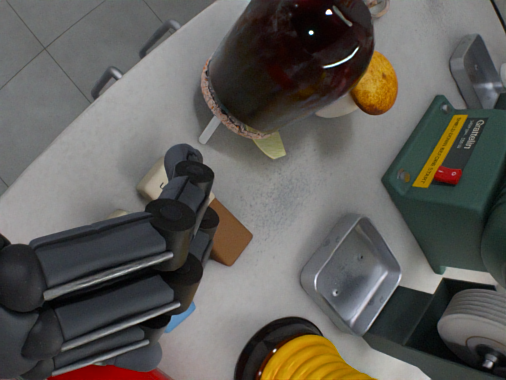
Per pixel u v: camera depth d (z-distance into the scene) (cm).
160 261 9.6
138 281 10.3
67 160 27.9
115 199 29.8
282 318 37.1
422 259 47.0
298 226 37.7
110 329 9.5
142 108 30.4
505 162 36.8
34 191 26.8
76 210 28.4
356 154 40.8
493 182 35.5
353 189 40.8
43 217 27.2
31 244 7.9
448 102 46.1
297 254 37.8
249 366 34.4
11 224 26.0
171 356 32.3
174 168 11.9
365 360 43.2
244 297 35.3
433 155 42.9
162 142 31.3
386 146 42.9
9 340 7.5
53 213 27.6
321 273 38.8
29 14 101.1
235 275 34.8
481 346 28.0
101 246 8.7
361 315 41.1
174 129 31.7
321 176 38.7
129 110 29.9
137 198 30.6
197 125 32.6
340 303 40.2
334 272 39.5
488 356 27.5
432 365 31.5
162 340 31.9
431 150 43.8
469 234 37.7
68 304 8.9
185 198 11.0
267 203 36.0
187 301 11.3
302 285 37.4
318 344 34.1
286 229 37.1
